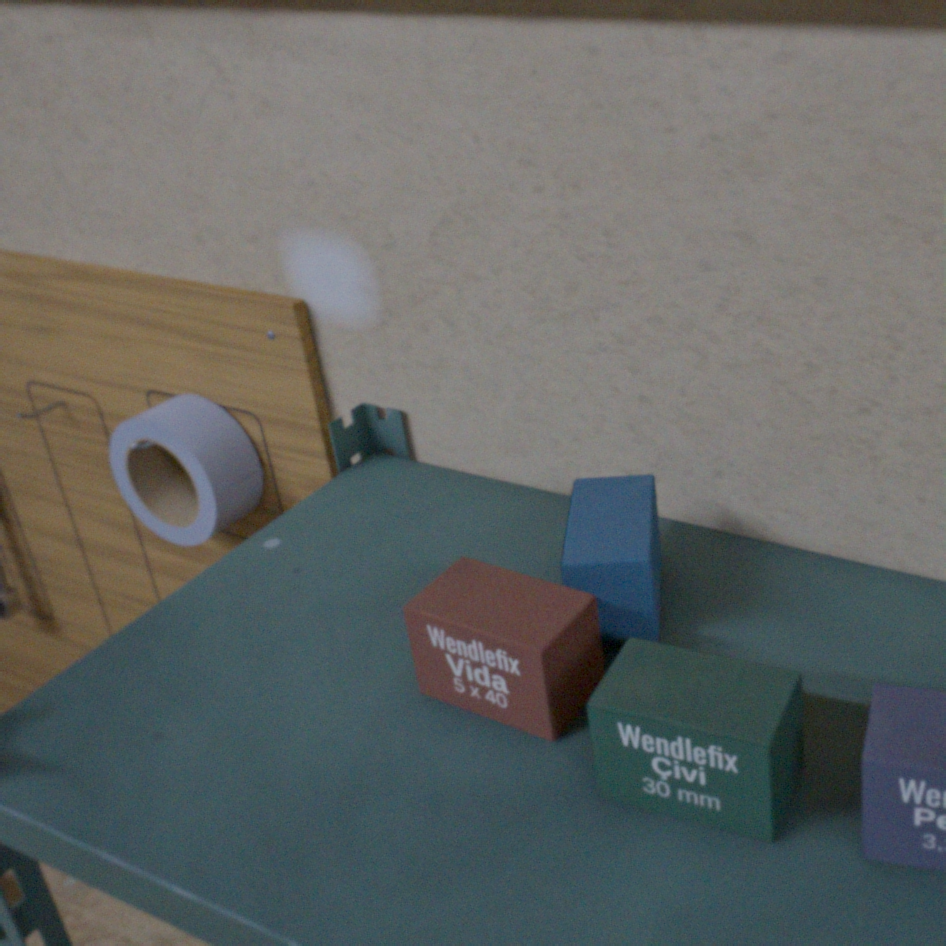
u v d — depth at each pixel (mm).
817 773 557
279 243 834
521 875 511
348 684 632
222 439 899
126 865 527
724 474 742
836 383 677
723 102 635
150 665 654
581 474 797
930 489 679
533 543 747
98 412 1000
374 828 539
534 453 808
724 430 727
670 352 721
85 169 895
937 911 485
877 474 690
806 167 629
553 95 681
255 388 893
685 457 750
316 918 496
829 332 665
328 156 779
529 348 771
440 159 738
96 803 562
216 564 743
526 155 708
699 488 756
